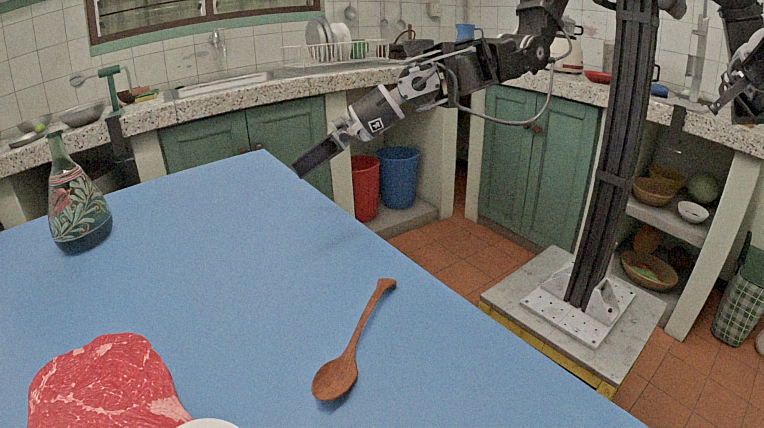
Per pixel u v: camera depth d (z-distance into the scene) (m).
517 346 0.353
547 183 1.530
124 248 0.523
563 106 1.337
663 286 1.250
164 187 0.754
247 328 0.381
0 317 0.339
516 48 0.498
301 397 0.304
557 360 0.658
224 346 0.355
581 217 1.436
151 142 1.059
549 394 0.295
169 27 1.378
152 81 1.389
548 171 1.507
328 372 0.325
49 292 0.405
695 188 1.233
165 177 0.812
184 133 1.107
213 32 1.415
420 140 1.985
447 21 2.200
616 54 0.497
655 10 0.434
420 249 1.809
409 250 1.803
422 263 1.705
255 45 1.614
